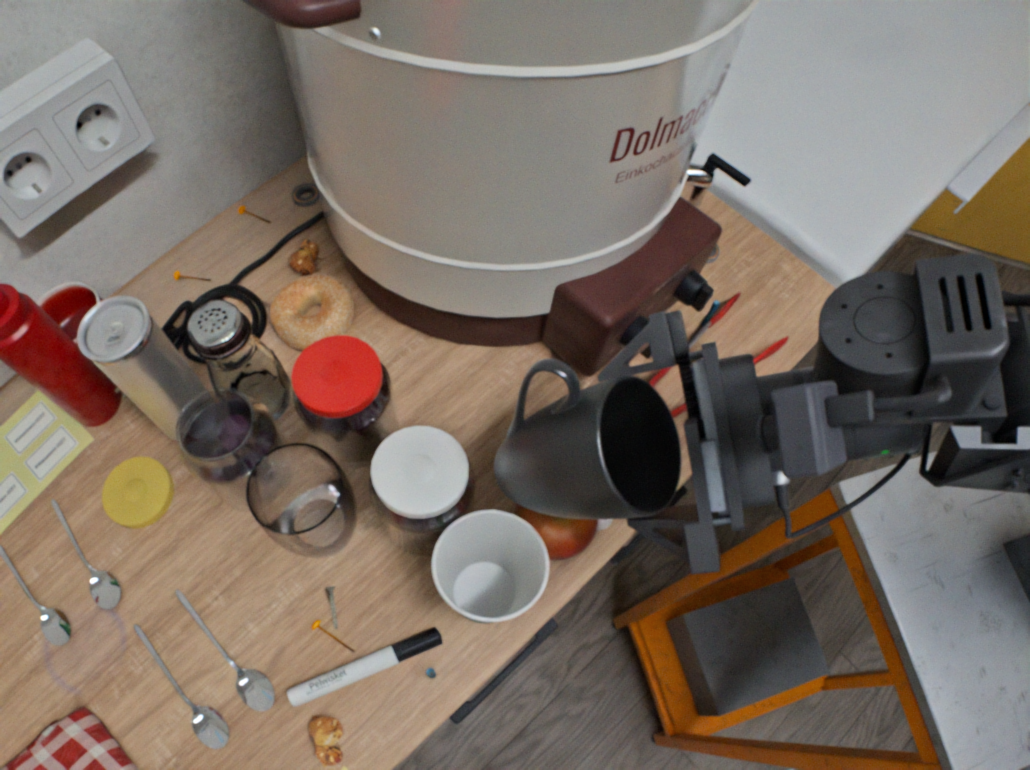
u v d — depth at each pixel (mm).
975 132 699
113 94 430
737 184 668
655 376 559
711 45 316
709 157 526
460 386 583
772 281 617
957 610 488
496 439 569
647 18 278
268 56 537
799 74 723
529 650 620
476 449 567
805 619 1129
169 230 617
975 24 754
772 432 241
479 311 524
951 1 767
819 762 664
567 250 453
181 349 599
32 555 544
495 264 462
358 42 306
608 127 344
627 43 289
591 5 265
